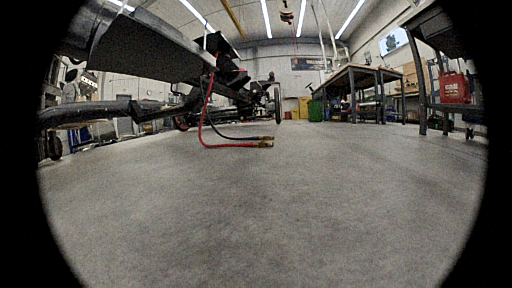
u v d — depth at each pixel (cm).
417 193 8.2
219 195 15.4
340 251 6.3
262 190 16.3
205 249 7.4
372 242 5.9
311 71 605.5
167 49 17.9
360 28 344.4
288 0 284.9
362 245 6.1
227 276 5.4
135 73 21.4
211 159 31.5
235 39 552.4
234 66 77.9
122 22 5.9
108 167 24.7
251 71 653.2
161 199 13.5
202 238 8.5
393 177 13.5
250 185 17.8
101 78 219.2
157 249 6.3
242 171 23.0
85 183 12.1
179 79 36.2
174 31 15.5
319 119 213.1
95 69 10.0
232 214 11.8
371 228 7.2
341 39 497.7
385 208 8.7
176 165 27.6
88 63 7.0
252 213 11.9
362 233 7.1
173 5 219.2
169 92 653.9
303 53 588.5
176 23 319.1
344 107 190.3
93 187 11.9
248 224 10.4
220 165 26.8
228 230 9.6
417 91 155.9
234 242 8.4
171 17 274.1
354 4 225.3
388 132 60.0
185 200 13.9
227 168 24.8
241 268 6.1
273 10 346.7
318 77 606.3
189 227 9.5
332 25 397.4
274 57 617.9
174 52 19.9
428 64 100.5
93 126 172.5
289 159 27.9
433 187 7.3
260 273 5.7
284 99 661.0
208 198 14.6
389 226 6.5
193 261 6.2
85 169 20.3
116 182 16.1
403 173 13.6
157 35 12.7
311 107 213.0
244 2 294.0
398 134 50.9
